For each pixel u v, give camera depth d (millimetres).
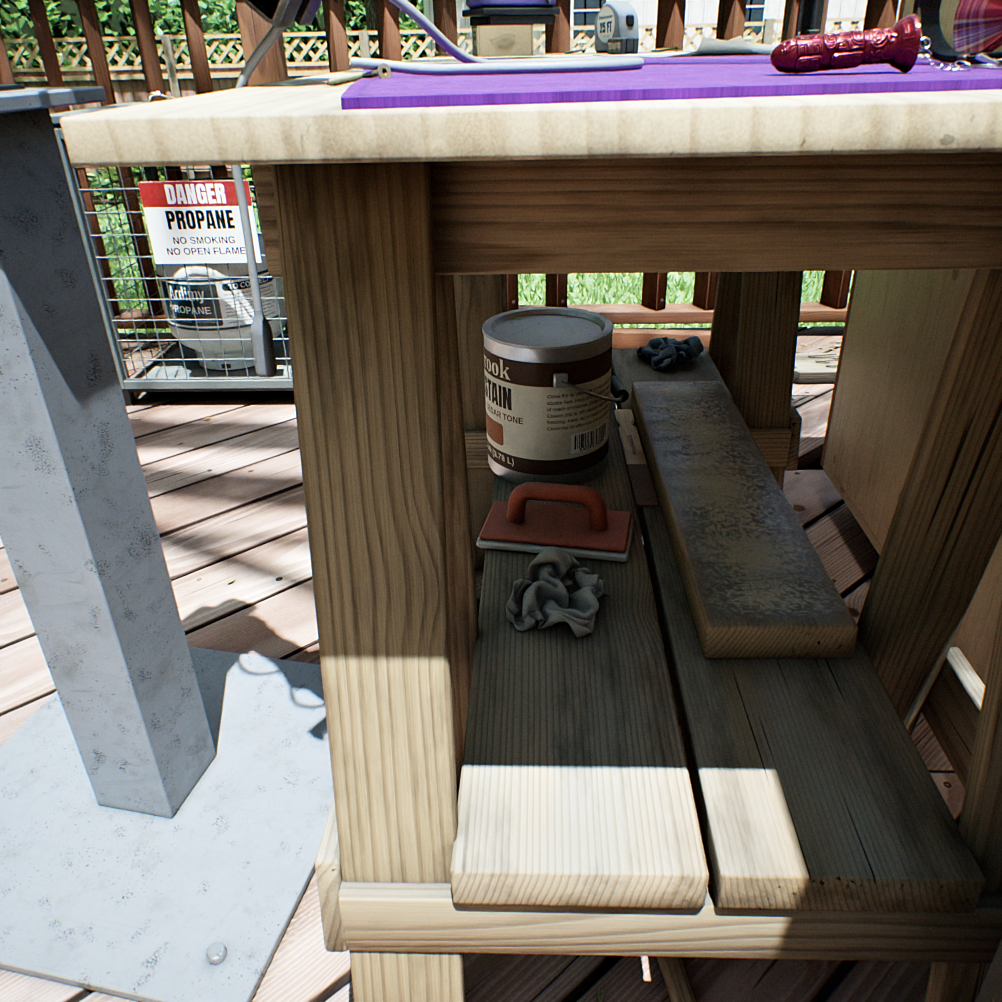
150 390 2098
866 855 593
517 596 840
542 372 1007
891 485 1270
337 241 476
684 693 743
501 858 597
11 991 807
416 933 630
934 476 674
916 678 828
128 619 856
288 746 1062
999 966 464
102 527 805
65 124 315
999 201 487
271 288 2130
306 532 1551
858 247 502
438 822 605
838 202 490
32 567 818
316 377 502
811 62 393
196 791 1001
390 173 464
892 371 1265
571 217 499
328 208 471
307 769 1028
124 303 5062
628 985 801
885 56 392
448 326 604
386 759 589
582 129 309
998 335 595
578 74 458
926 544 719
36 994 804
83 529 780
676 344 1514
